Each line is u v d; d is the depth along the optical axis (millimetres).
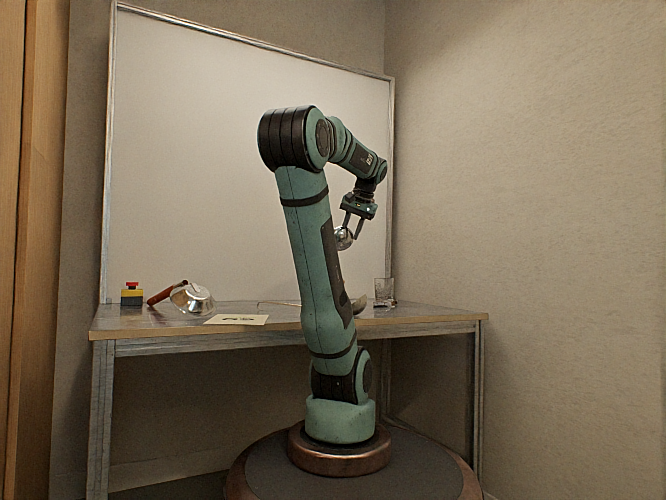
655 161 1088
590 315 1222
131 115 1543
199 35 1658
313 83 1882
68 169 1616
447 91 1806
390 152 2044
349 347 967
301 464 971
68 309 1609
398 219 2095
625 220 1147
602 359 1188
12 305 1036
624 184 1153
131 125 1542
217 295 1675
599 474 1186
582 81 1270
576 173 1276
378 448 983
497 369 1514
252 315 1252
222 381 1864
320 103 1896
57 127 1430
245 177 1734
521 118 1461
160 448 1747
